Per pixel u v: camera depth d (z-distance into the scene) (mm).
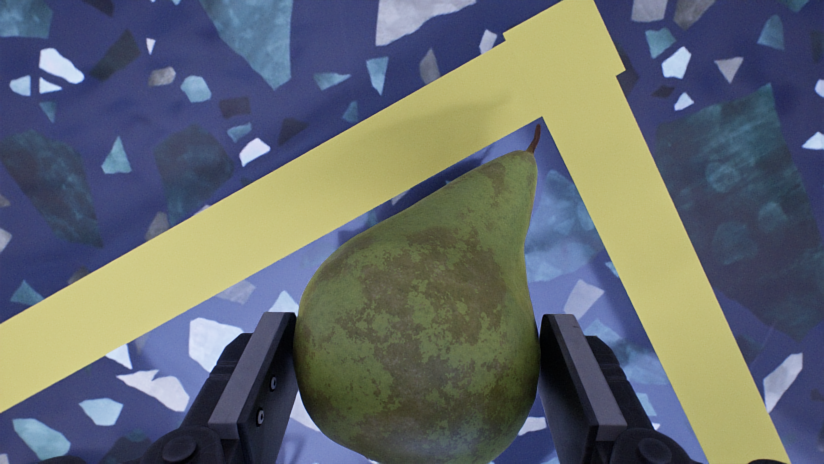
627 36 208
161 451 79
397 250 106
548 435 234
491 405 98
